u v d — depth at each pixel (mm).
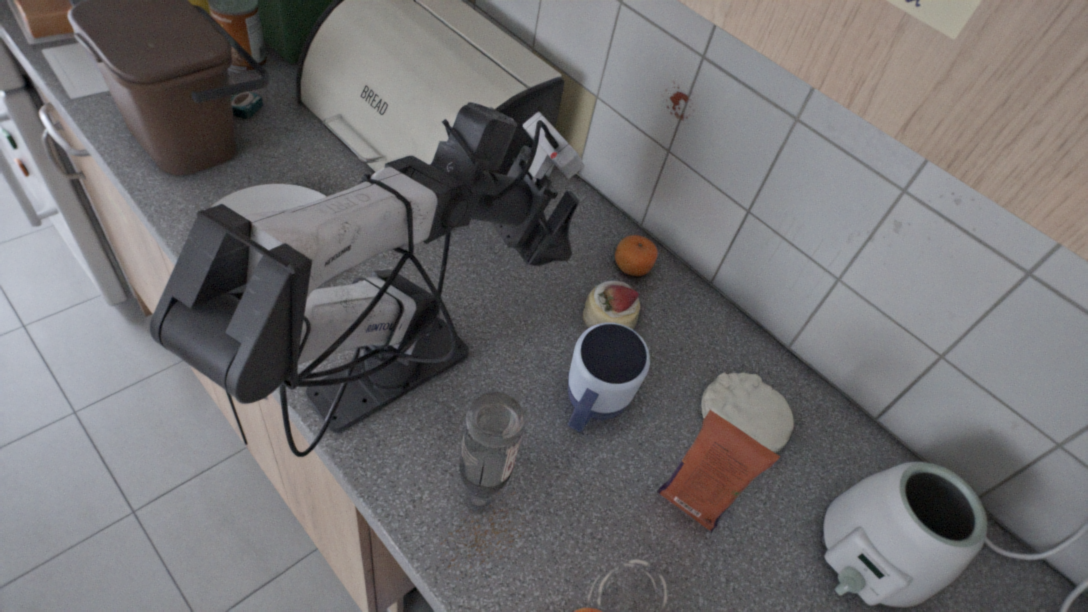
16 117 1398
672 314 1007
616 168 1094
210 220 503
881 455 912
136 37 907
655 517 802
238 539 1583
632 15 935
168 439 1703
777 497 846
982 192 412
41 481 1591
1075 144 367
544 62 1032
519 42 1127
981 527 709
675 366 947
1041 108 371
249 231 521
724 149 924
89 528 1545
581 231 1085
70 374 1767
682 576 764
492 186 764
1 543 1497
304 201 1008
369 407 817
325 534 1277
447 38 1038
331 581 1560
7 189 2108
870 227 820
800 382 967
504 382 884
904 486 724
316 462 1009
